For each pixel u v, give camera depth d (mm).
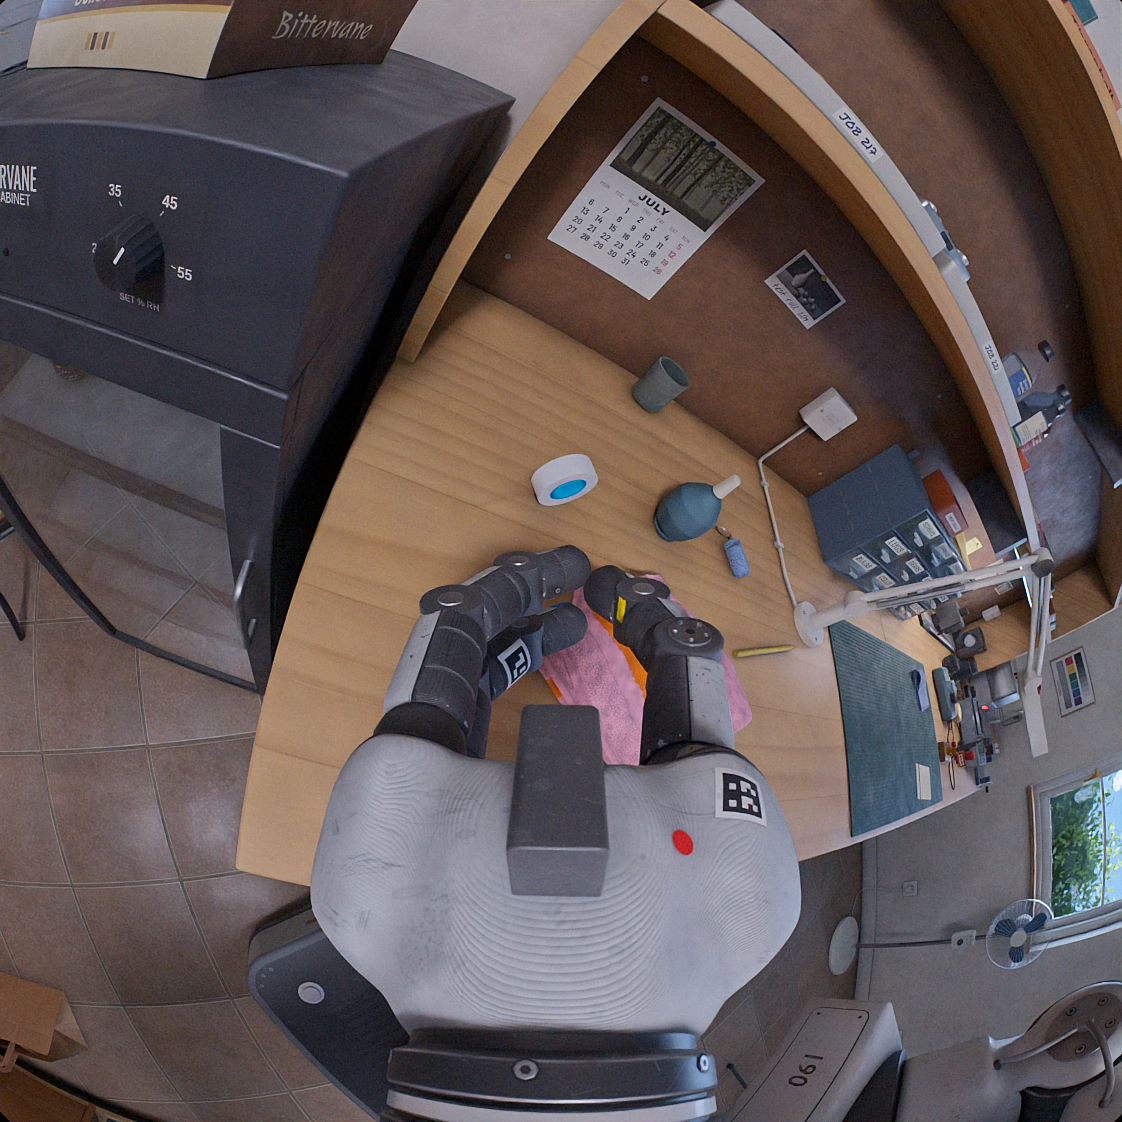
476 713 156
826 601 695
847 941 1509
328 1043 434
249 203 104
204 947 544
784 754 475
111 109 52
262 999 425
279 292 138
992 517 651
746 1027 1086
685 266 479
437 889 65
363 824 78
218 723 811
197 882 618
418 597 321
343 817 82
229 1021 467
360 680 273
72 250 91
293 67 127
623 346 591
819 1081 136
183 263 117
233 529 286
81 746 577
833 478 771
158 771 678
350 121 120
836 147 200
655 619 181
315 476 438
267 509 263
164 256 111
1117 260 167
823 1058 156
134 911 486
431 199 273
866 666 698
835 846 466
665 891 64
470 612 156
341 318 219
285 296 140
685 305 526
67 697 593
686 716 127
